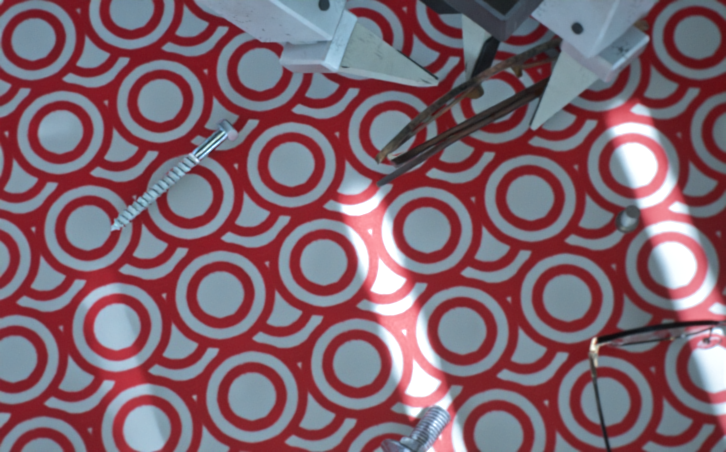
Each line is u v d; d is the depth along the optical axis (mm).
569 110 869
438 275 852
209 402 845
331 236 862
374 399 838
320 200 867
